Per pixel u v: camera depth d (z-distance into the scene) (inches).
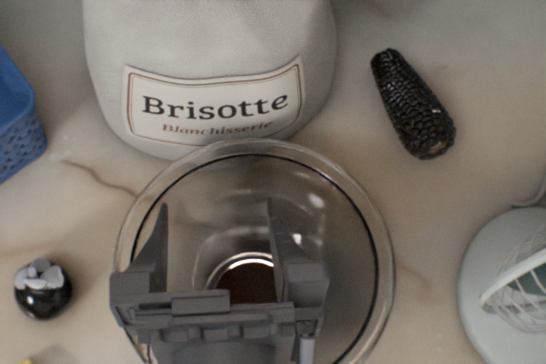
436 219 41.58
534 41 44.55
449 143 41.36
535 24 44.86
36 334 39.63
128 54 35.33
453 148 42.68
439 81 43.76
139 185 41.87
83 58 43.85
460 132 42.95
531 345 38.52
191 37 34.79
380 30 44.57
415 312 40.21
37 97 43.18
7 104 42.77
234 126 38.28
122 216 41.39
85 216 41.36
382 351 39.65
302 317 22.52
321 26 36.58
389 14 44.86
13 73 39.69
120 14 35.23
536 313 38.56
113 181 41.91
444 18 44.85
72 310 40.00
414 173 42.26
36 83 43.41
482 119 43.18
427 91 41.52
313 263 20.90
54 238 41.01
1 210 41.39
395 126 41.64
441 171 42.31
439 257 41.02
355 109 43.22
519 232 40.19
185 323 20.39
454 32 44.62
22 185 41.78
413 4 45.07
